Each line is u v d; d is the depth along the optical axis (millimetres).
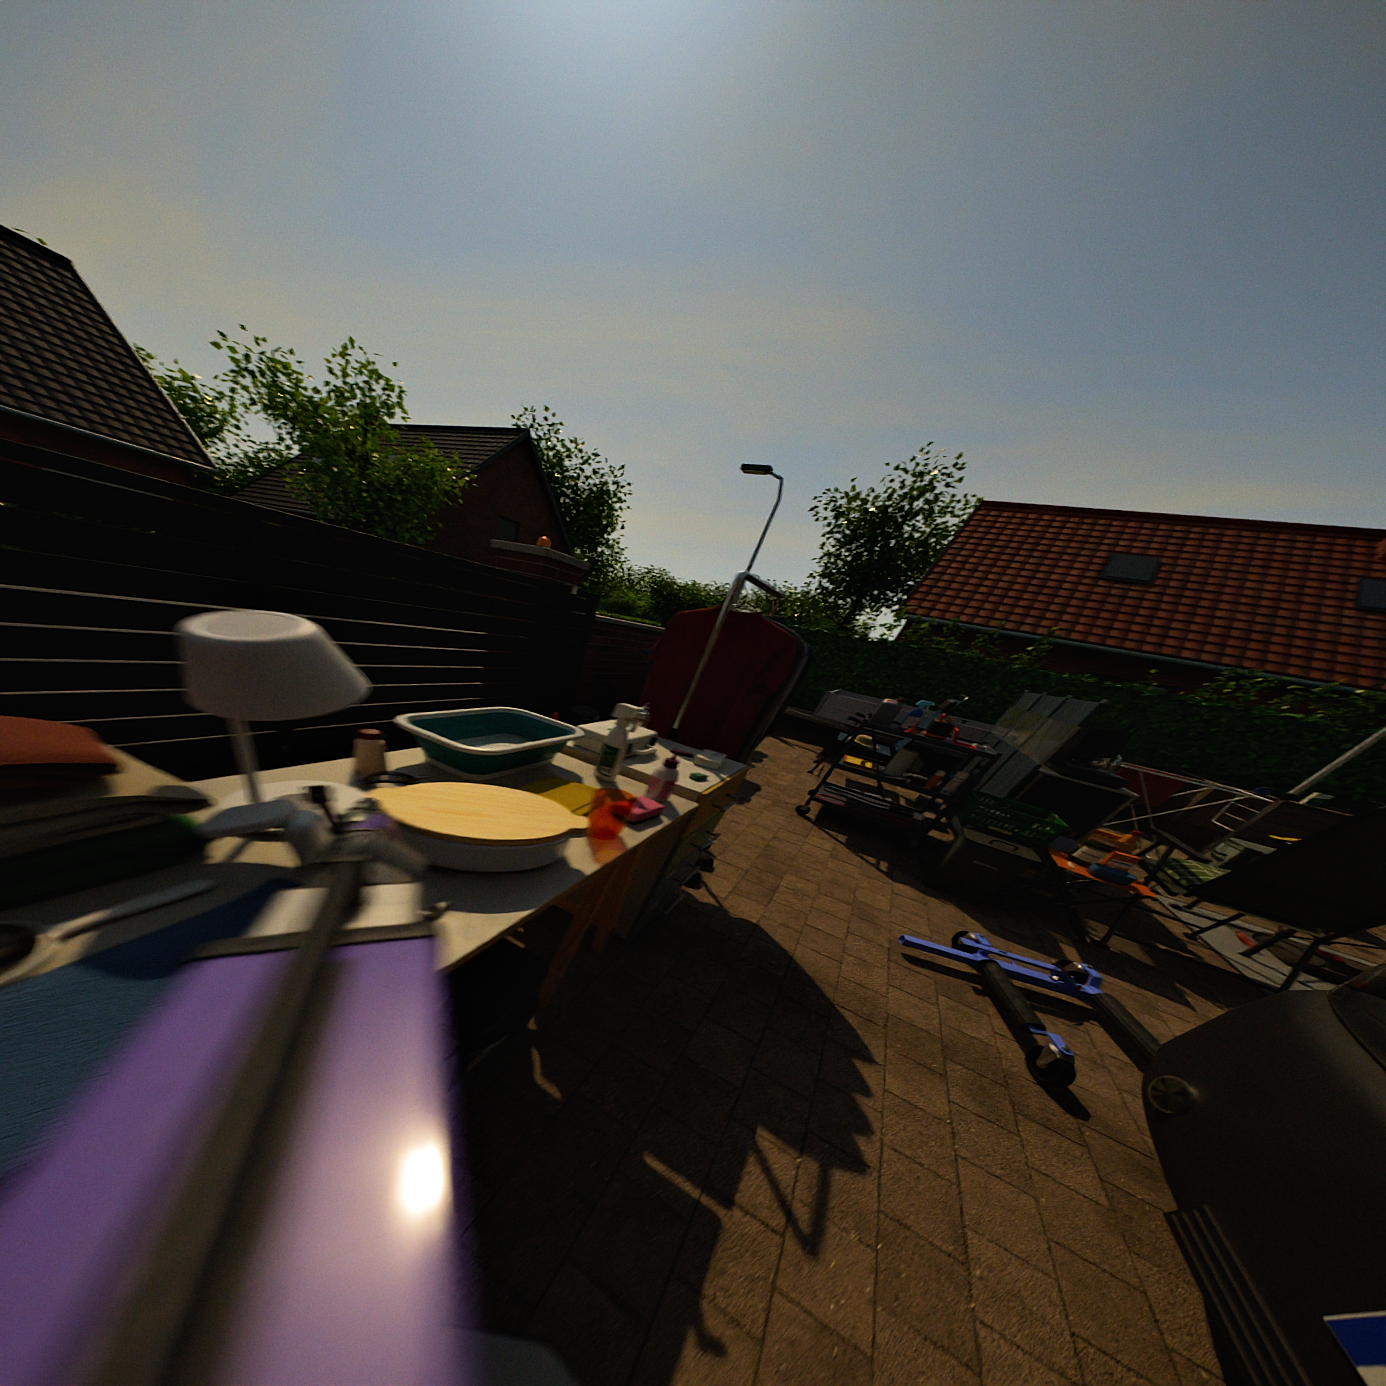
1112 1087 1321
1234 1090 773
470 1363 512
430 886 588
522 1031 1071
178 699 1649
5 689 1313
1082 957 1988
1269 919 1904
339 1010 158
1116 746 2426
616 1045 1131
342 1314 82
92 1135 108
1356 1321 504
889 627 6229
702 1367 663
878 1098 1135
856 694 5574
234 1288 82
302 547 1689
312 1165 106
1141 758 4852
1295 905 1791
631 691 4870
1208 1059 859
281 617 538
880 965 1648
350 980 175
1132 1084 1347
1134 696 4696
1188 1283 888
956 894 2290
